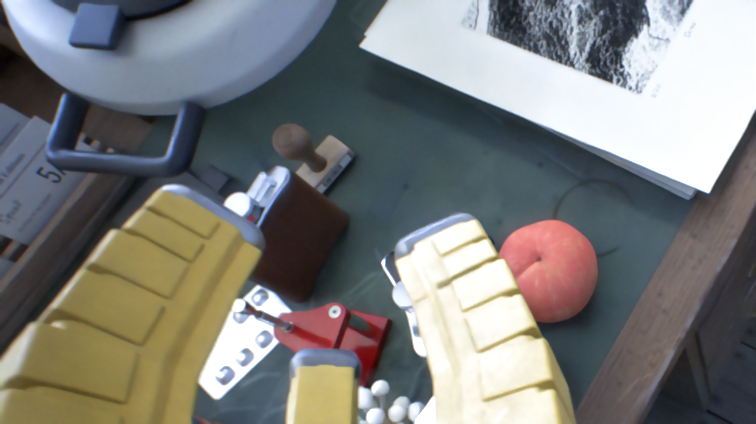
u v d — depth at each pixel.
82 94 0.441
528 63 0.710
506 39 0.723
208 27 0.413
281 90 0.774
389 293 0.687
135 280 0.138
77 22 0.414
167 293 0.141
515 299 0.156
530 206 0.686
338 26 0.784
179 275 0.146
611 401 0.621
